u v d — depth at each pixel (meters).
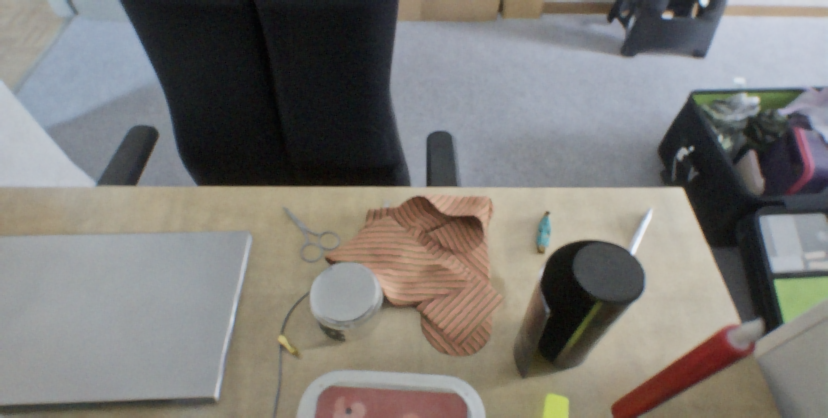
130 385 0.492
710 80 2.046
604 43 2.186
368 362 0.531
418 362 0.533
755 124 1.518
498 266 0.609
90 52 2.041
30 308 0.539
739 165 1.521
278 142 0.810
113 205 0.649
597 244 0.433
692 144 1.556
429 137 0.877
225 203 0.657
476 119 1.859
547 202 0.674
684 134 1.597
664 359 0.543
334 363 0.529
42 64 1.985
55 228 0.624
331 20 0.672
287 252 0.613
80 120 1.795
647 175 1.710
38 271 0.567
